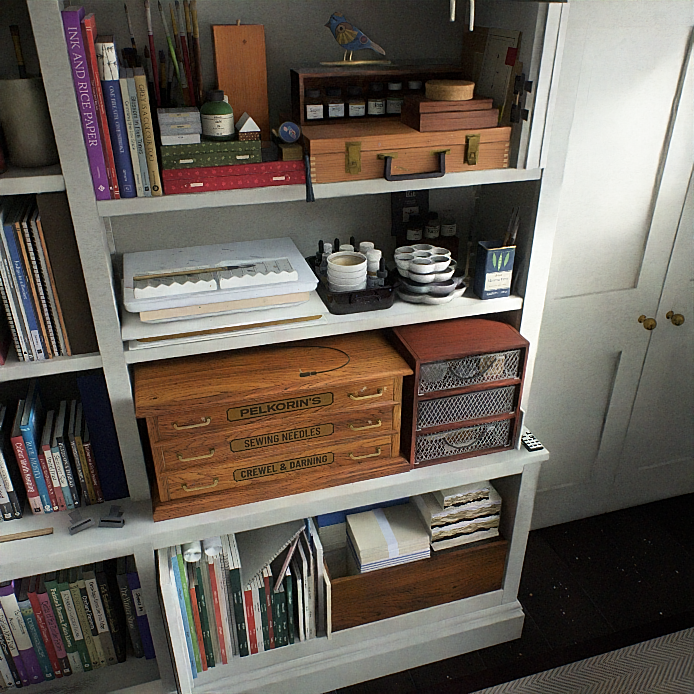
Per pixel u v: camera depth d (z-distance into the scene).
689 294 2.006
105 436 1.396
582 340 1.968
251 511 1.446
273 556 1.560
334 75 1.299
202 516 1.432
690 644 1.929
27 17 1.251
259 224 1.572
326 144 1.230
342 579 1.665
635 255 1.890
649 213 1.835
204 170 1.192
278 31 1.388
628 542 2.284
